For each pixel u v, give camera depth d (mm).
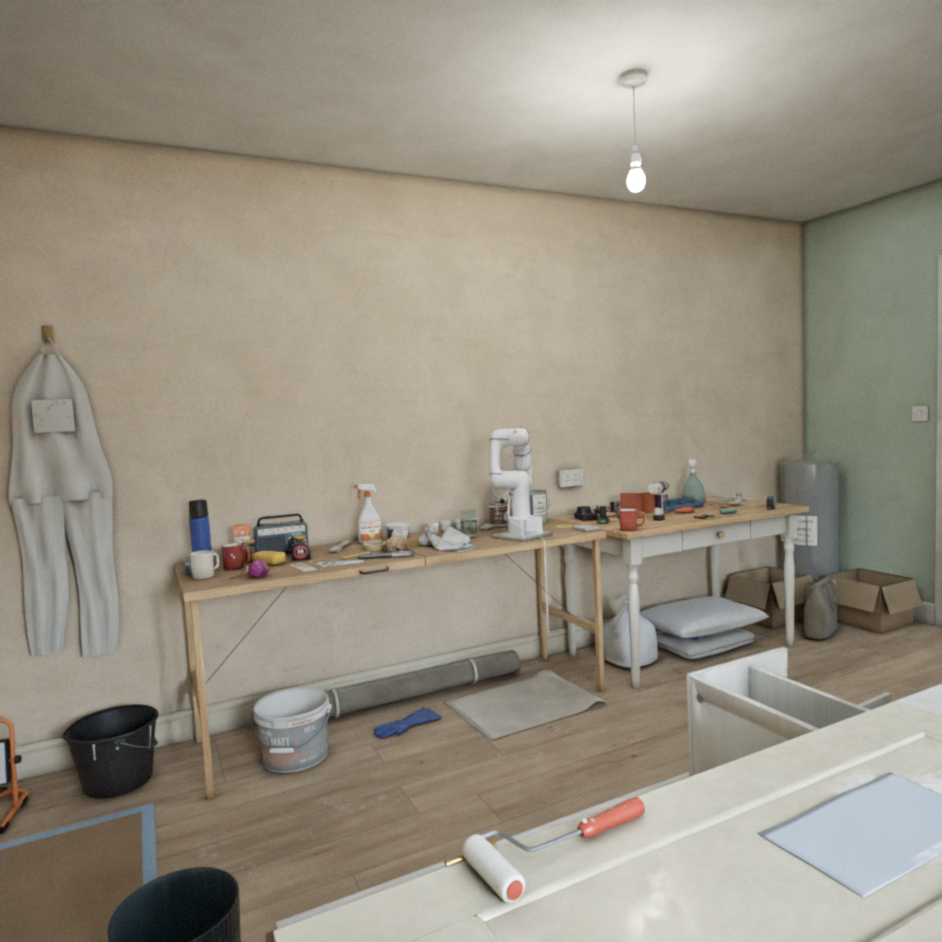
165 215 2743
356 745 2752
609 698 3082
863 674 3211
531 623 3631
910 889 820
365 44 2061
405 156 2956
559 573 3695
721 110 2647
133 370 2722
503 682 3325
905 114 2770
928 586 3868
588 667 3465
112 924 1396
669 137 2888
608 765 2503
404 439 3253
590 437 3738
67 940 1765
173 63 2116
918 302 3791
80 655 2693
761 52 2222
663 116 2676
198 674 2363
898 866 859
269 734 2547
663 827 954
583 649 3730
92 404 2665
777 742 1519
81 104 2350
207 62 2119
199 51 2056
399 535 3073
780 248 4316
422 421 3289
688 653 3482
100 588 2653
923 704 1293
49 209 2567
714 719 1686
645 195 3663
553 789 2362
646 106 2580
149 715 2657
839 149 3124
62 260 2594
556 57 2191
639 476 3906
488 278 3406
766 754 1138
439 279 3289
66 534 2604
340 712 3000
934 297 3714
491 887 836
